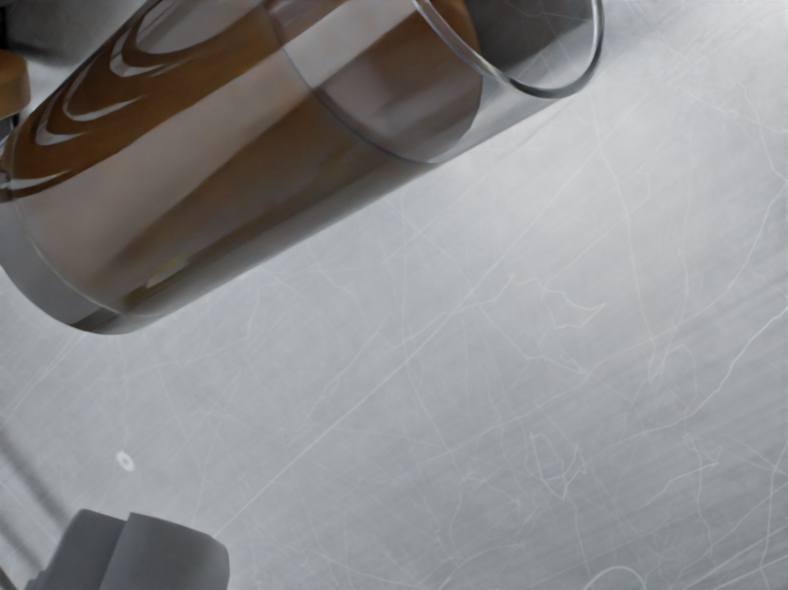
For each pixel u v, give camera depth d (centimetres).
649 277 25.6
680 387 26.3
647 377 26.6
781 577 26.9
